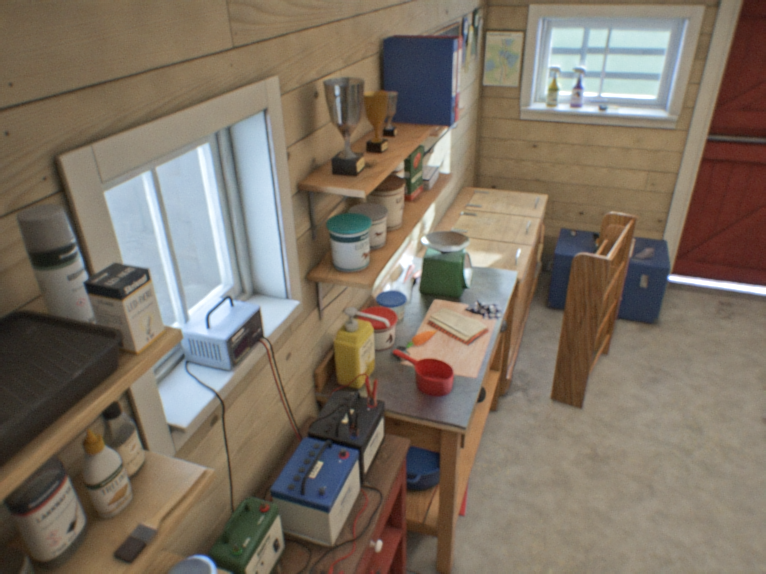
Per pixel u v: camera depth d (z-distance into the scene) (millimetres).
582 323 3013
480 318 2521
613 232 3243
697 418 3175
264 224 1673
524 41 3883
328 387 2145
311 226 1885
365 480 1829
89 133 1004
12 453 695
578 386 3196
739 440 3030
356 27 1980
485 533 2578
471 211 3672
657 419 3174
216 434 1535
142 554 944
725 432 3081
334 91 1649
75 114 971
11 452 693
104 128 1033
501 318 2521
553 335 3875
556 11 3723
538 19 3780
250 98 1415
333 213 2035
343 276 1879
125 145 1061
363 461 1778
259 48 1451
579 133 4045
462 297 2678
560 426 3140
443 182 2616
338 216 1918
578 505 2697
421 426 2079
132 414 1216
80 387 776
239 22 1358
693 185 3959
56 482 887
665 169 3970
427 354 2305
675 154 3905
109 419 1017
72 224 999
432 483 2426
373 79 2197
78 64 962
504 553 2491
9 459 694
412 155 2337
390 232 2165
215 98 1291
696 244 4305
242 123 1537
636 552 2485
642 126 3878
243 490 1723
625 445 3014
